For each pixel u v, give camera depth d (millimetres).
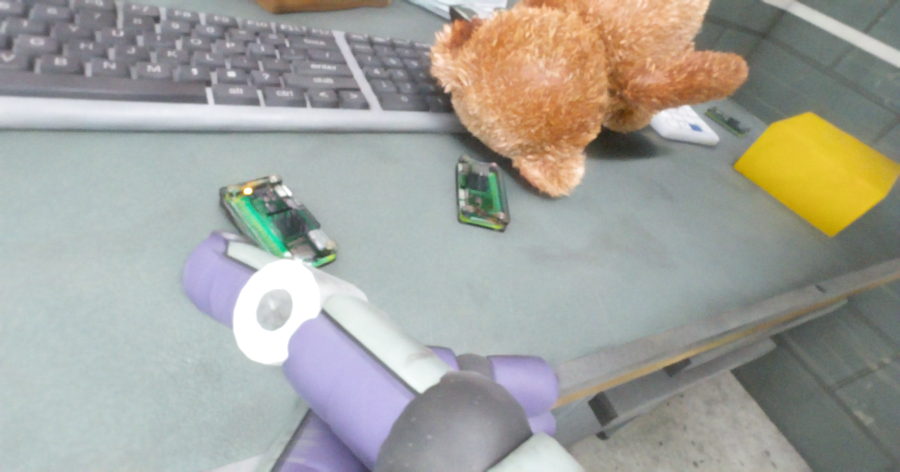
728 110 725
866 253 481
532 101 293
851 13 1049
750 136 658
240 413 166
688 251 359
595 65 309
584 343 249
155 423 154
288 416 171
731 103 766
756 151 512
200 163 251
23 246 184
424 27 529
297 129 297
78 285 180
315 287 67
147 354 170
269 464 63
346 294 75
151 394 160
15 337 159
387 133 336
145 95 249
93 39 267
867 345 1070
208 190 238
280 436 68
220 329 186
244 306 71
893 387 1034
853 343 1093
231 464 153
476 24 332
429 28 532
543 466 50
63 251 188
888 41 996
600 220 348
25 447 139
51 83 229
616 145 464
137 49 271
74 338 165
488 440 52
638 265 321
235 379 174
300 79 311
